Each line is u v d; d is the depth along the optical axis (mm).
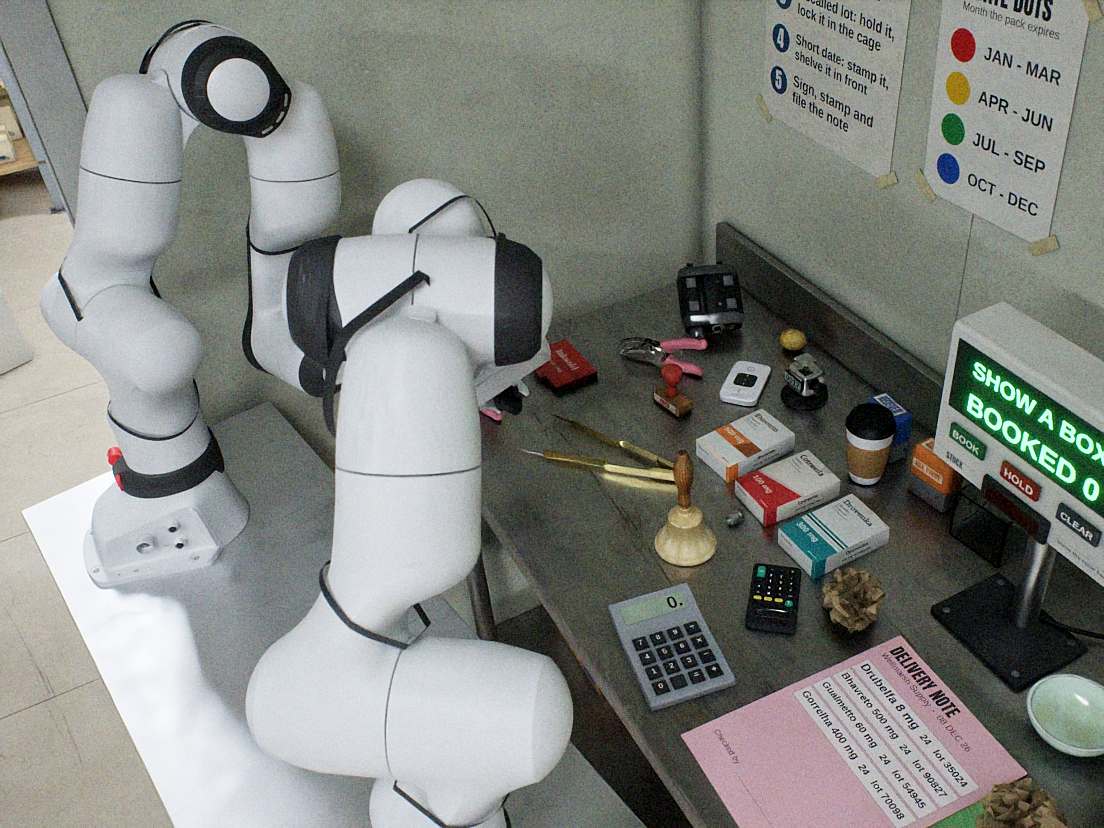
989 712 1210
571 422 1653
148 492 1418
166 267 1588
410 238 879
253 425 1703
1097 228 1217
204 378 1712
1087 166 1200
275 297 1498
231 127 1216
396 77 1599
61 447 3121
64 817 2174
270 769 1209
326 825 1150
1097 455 1018
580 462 1581
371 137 1630
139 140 1213
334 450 1903
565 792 1159
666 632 1316
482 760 796
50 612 2616
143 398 1300
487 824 902
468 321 860
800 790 1151
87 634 1388
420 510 788
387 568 790
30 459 3089
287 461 1627
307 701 813
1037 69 1214
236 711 1275
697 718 1233
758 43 1669
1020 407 1088
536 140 1765
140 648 1362
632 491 1536
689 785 1168
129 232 1243
